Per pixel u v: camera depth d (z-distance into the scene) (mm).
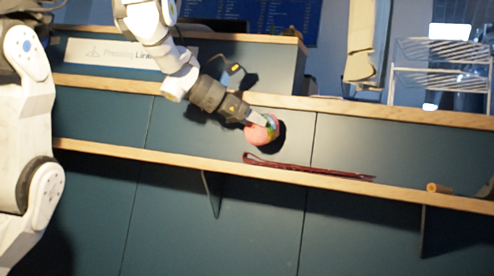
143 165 1653
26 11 1170
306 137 1515
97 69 1793
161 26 1222
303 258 1438
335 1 4047
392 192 1220
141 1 1190
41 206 1217
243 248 1494
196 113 1640
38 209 1208
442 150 1395
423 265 1345
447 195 1184
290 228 1467
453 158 1383
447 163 1384
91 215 1666
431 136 1412
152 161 1509
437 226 1356
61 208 1705
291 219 1472
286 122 1544
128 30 1222
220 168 1362
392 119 1431
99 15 4065
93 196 1680
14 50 1109
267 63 1607
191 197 1578
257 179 1529
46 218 1238
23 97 1171
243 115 1412
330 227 1435
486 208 1154
